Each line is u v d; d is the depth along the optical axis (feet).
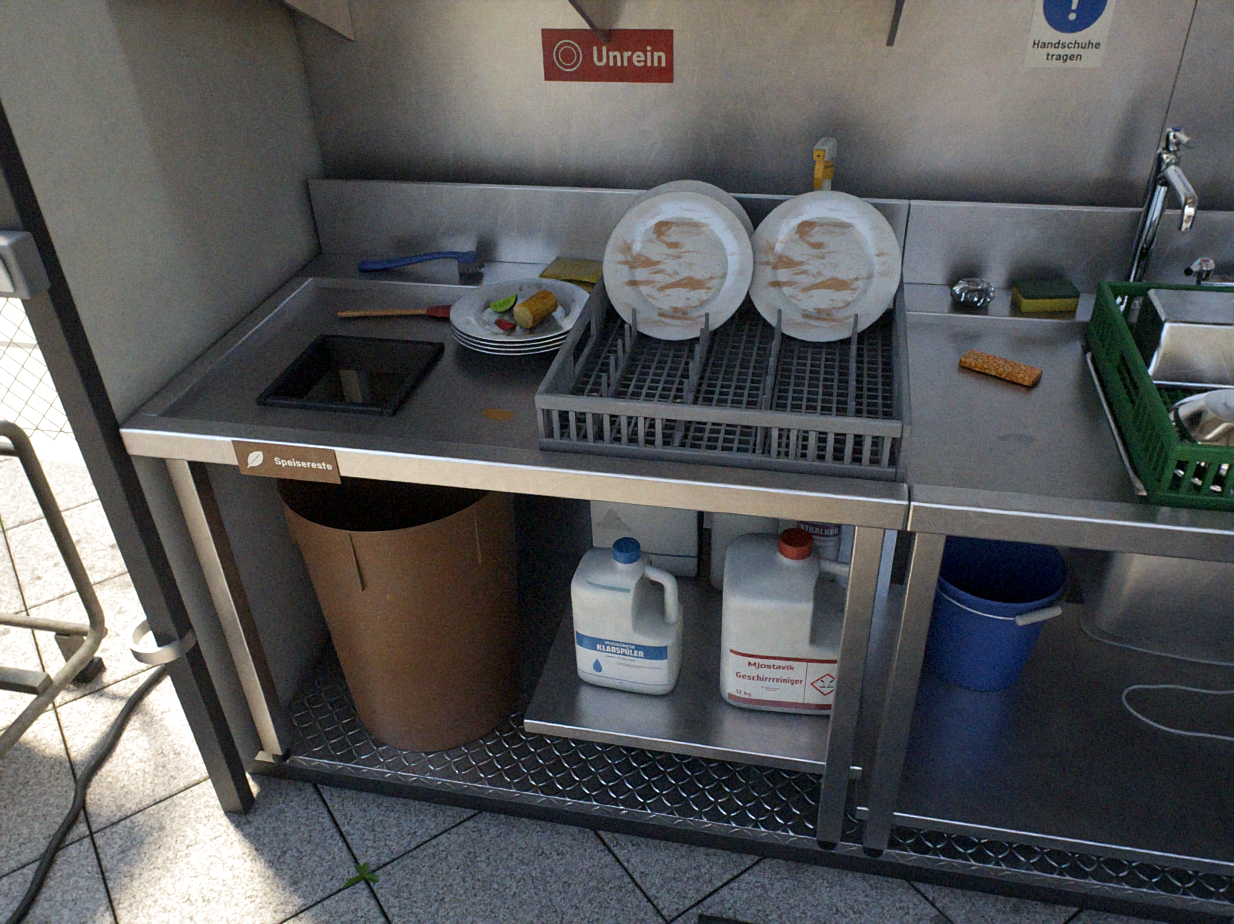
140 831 6.379
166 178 5.127
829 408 4.874
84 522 9.177
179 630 5.571
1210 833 5.362
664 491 4.394
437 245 6.480
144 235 5.002
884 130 5.811
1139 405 4.489
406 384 5.193
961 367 5.225
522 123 6.236
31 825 6.442
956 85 5.599
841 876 5.949
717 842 6.081
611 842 6.194
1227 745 5.840
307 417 5.026
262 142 5.950
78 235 4.563
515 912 5.828
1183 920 5.596
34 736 7.063
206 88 5.383
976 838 5.832
